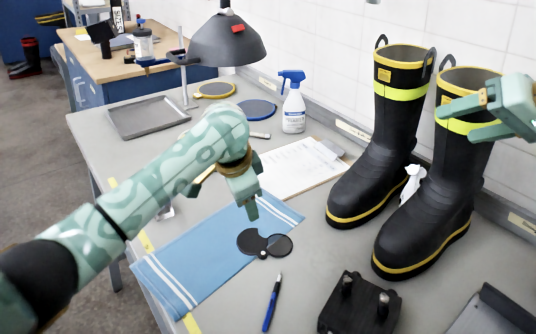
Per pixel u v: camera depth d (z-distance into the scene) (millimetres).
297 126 1288
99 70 1674
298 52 1435
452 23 929
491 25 856
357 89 1233
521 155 863
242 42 752
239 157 593
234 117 553
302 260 796
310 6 1328
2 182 2322
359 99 1234
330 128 1344
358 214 880
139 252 798
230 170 590
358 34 1179
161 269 757
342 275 719
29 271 354
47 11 4286
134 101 1438
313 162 1133
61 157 2588
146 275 742
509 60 841
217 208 934
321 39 1318
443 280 762
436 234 770
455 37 930
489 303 701
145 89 1749
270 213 922
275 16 1501
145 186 466
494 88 484
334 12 1242
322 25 1300
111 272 1605
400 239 747
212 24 760
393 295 683
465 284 756
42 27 4298
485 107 486
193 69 1891
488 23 860
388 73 858
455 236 848
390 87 876
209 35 748
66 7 3212
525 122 473
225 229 866
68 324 1523
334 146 1196
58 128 2949
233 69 1870
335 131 1325
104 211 437
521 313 656
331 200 879
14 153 2613
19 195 2217
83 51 1913
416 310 699
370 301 670
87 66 1714
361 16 1156
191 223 883
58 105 3319
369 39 1149
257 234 842
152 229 860
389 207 963
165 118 1353
